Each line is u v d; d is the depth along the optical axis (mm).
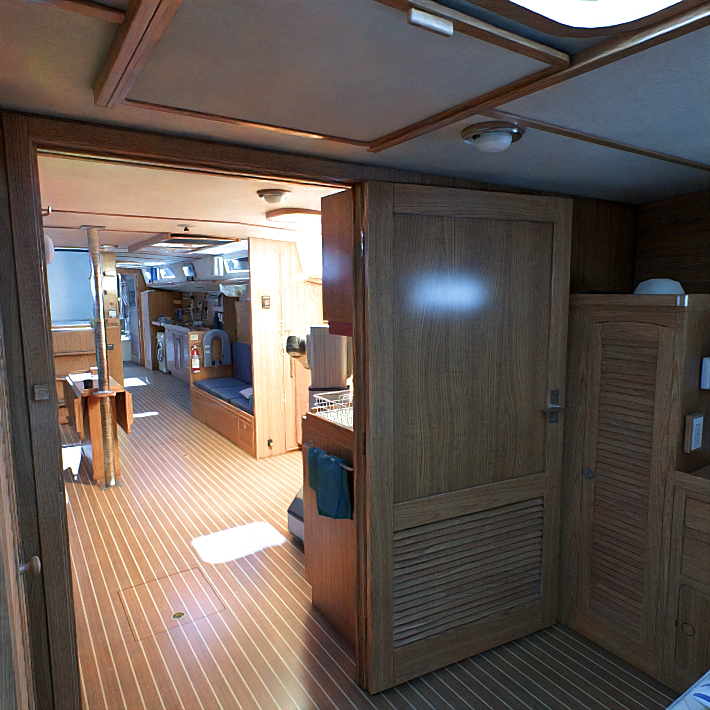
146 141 1336
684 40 876
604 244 2513
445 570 2007
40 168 1960
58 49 888
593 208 2435
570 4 801
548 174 1905
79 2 733
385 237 1720
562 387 2150
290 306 4602
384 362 1771
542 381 2111
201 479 4101
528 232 1994
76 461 4564
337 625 2270
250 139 1426
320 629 2285
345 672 2029
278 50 855
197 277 7249
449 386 1912
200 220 3422
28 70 972
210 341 6170
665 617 1937
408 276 1786
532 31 838
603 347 2062
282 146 1498
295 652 2143
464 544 2036
